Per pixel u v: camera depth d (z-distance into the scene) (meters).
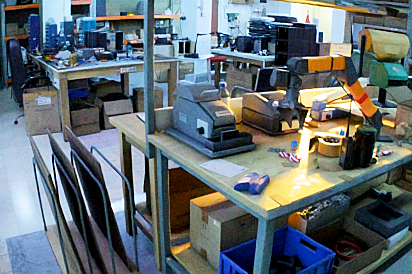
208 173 1.297
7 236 2.296
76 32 7.997
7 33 7.085
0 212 2.586
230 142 1.436
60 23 6.759
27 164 3.504
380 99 2.480
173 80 4.734
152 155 1.724
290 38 5.225
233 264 1.452
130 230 2.437
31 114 4.253
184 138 1.576
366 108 1.606
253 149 1.530
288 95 1.480
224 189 1.227
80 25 6.733
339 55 1.531
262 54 5.719
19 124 4.816
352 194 2.337
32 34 6.202
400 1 4.171
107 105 4.490
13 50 4.318
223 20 10.894
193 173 1.454
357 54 4.461
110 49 6.017
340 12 10.068
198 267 1.763
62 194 2.950
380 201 2.122
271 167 1.358
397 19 4.267
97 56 4.550
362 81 2.091
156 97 4.793
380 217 2.023
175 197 2.113
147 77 1.591
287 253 1.760
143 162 3.663
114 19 9.032
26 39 7.888
